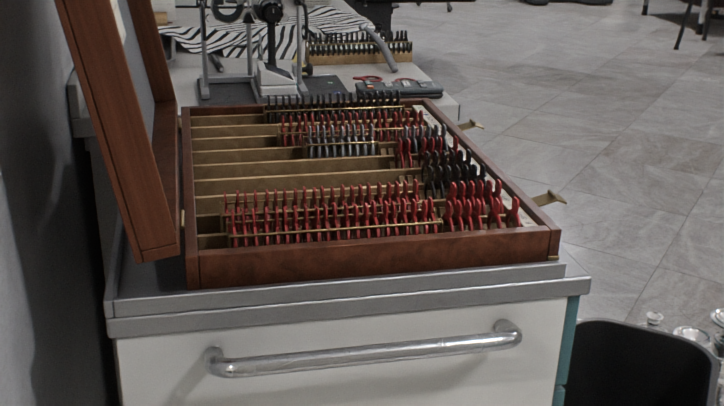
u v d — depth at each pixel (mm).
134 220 680
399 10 6435
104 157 653
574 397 1499
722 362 1508
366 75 1394
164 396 738
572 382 1482
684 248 2597
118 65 626
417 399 803
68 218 1068
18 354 734
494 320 784
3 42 752
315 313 732
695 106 4121
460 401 816
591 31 5857
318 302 729
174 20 1793
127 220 679
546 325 801
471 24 5978
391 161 986
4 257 704
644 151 3458
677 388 1430
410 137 1017
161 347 716
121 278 755
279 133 1005
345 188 885
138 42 1056
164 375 729
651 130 3732
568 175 3170
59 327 951
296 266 731
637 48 5365
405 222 770
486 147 3450
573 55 5121
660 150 3476
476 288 760
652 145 3534
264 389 759
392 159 986
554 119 3849
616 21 6249
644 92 4344
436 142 1010
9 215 732
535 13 6477
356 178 933
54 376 900
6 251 712
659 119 3896
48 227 921
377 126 1045
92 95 632
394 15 6227
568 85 4436
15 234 752
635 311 2226
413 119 1056
